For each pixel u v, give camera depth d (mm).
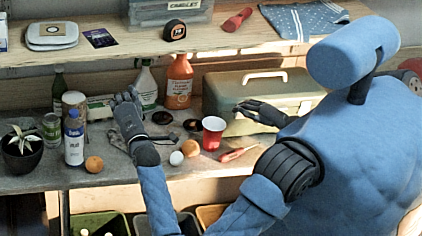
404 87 1377
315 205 1270
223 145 1985
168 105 2166
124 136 1539
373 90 1345
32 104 2222
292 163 1195
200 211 2552
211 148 1944
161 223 1360
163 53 1795
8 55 1813
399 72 1445
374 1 2100
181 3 1866
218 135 1907
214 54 2171
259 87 1984
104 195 2526
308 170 1186
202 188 2544
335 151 1204
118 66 2173
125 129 1535
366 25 1259
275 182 1201
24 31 1948
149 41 1844
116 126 2107
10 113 2211
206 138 1931
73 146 1863
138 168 1441
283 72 1988
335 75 1223
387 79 1391
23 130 1941
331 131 1233
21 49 1842
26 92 2190
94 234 2600
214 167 1892
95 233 2598
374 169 1163
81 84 2188
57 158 1971
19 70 2153
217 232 1260
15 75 2163
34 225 2028
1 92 2183
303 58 2195
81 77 2171
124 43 1841
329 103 1311
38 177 1894
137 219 2523
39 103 2222
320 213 1262
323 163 1214
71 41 1813
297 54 2201
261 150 1952
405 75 1433
